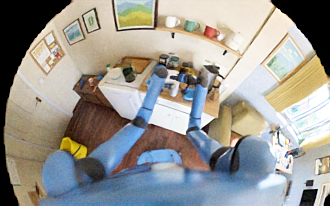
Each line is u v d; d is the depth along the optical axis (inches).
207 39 15.74
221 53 22.74
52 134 35.98
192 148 60.27
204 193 3.08
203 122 37.16
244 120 36.53
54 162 3.17
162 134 60.31
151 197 2.84
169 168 5.56
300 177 27.56
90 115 57.41
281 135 36.37
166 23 14.62
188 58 29.94
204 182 3.78
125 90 28.78
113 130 57.17
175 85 25.73
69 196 2.36
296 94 13.31
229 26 11.69
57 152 3.92
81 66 38.61
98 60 35.37
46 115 26.80
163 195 2.94
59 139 44.46
